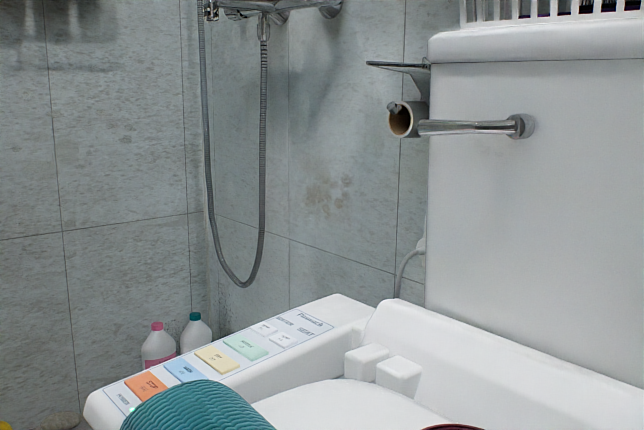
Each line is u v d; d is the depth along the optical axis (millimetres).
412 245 943
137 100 1302
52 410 1303
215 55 1332
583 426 469
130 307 1382
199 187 1443
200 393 381
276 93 1171
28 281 1220
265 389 600
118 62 1259
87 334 1325
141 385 567
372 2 936
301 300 1203
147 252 1385
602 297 510
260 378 593
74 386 1327
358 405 529
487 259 599
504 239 580
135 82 1291
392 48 918
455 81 596
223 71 1315
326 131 1068
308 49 1076
